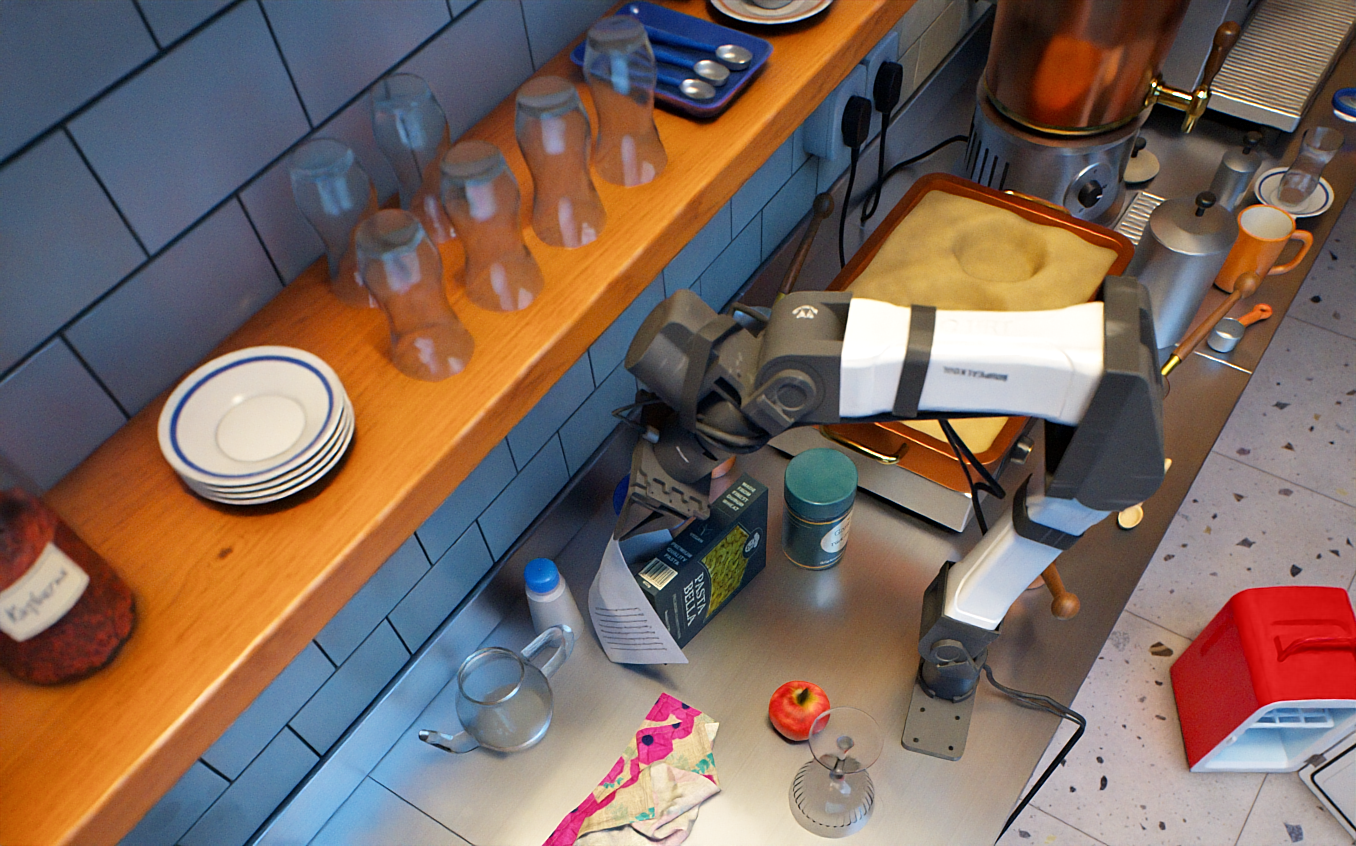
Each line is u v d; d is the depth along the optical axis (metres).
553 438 0.966
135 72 0.479
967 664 0.869
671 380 0.636
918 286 1.076
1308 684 1.612
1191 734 1.884
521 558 1.014
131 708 0.474
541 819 0.938
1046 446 0.672
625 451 1.095
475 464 0.570
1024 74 1.080
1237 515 2.169
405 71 0.608
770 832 0.921
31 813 0.451
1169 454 1.104
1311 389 2.324
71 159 0.471
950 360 0.583
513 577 1.020
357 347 0.580
